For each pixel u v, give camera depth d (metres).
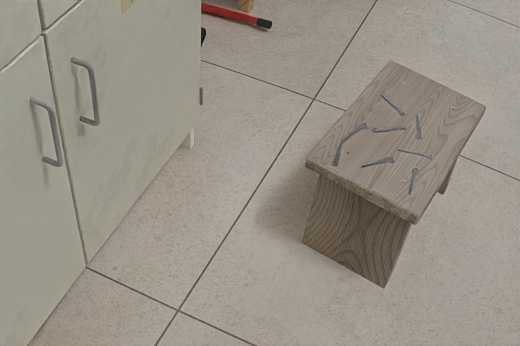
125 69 0.990
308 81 1.535
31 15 0.738
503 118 1.478
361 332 1.147
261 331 1.149
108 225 1.147
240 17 1.643
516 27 1.711
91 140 0.983
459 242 1.262
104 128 1.004
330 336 1.142
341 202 1.149
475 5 1.765
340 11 1.712
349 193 1.127
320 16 1.695
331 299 1.187
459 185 1.350
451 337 1.138
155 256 1.240
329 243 1.219
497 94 1.530
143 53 1.020
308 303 1.182
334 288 1.200
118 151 1.075
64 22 0.802
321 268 1.226
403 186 1.049
